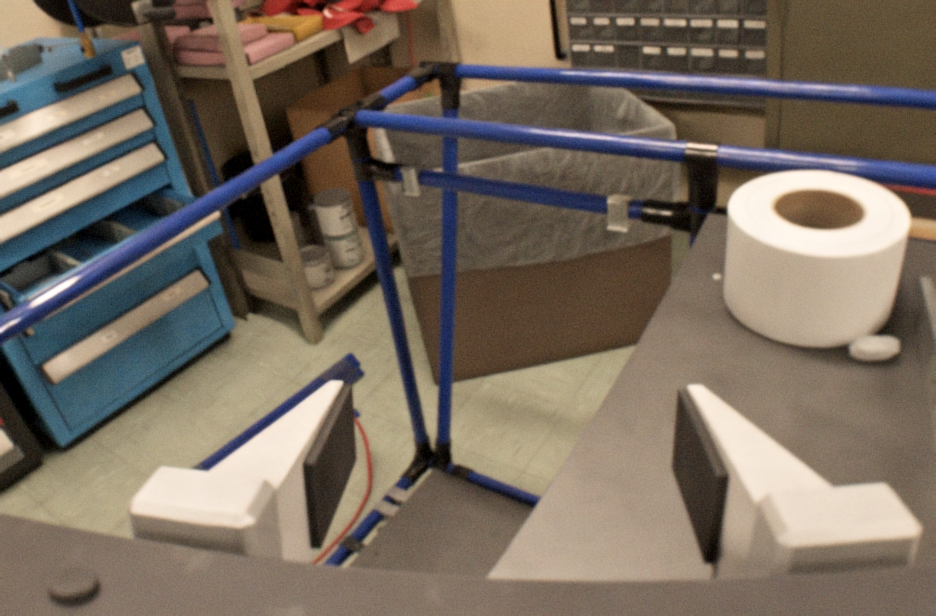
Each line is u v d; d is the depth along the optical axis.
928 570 0.061
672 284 0.680
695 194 0.799
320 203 2.122
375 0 2.004
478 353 1.756
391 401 1.774
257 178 0.962
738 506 0.093
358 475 1.562
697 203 0.801
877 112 1.272
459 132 0.984
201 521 0.091
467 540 1.188
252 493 0.096
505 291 1.683
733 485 0.097
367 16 1.946
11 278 1.688
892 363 0.506
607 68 1.987
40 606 0.072
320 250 2.145
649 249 1.656
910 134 1.244
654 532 0.431
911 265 0.608
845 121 1.322
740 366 0.555
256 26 1.866
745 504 0.090
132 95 1.744
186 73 1.915
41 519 1.568
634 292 1.704
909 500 0.388
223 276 2.194
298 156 1.017
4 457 1.638
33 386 1.671
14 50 1.686
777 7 1.321
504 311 1.707
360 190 1.164
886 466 0.420
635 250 1.655
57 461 1.757
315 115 2.328
